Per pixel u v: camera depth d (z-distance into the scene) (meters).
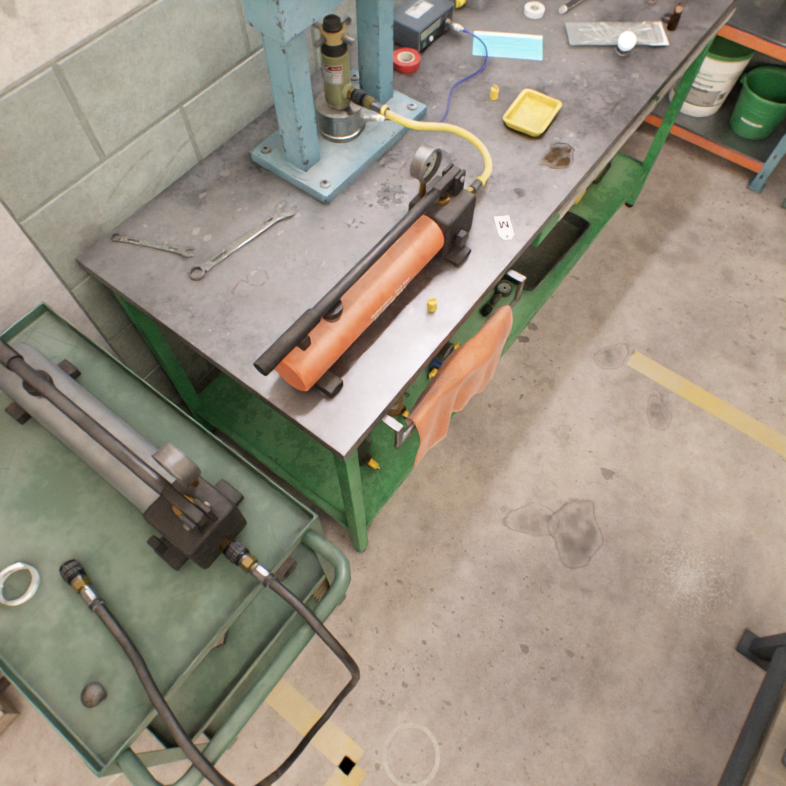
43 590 0.941
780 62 2.539
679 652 1.701
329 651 1.697
